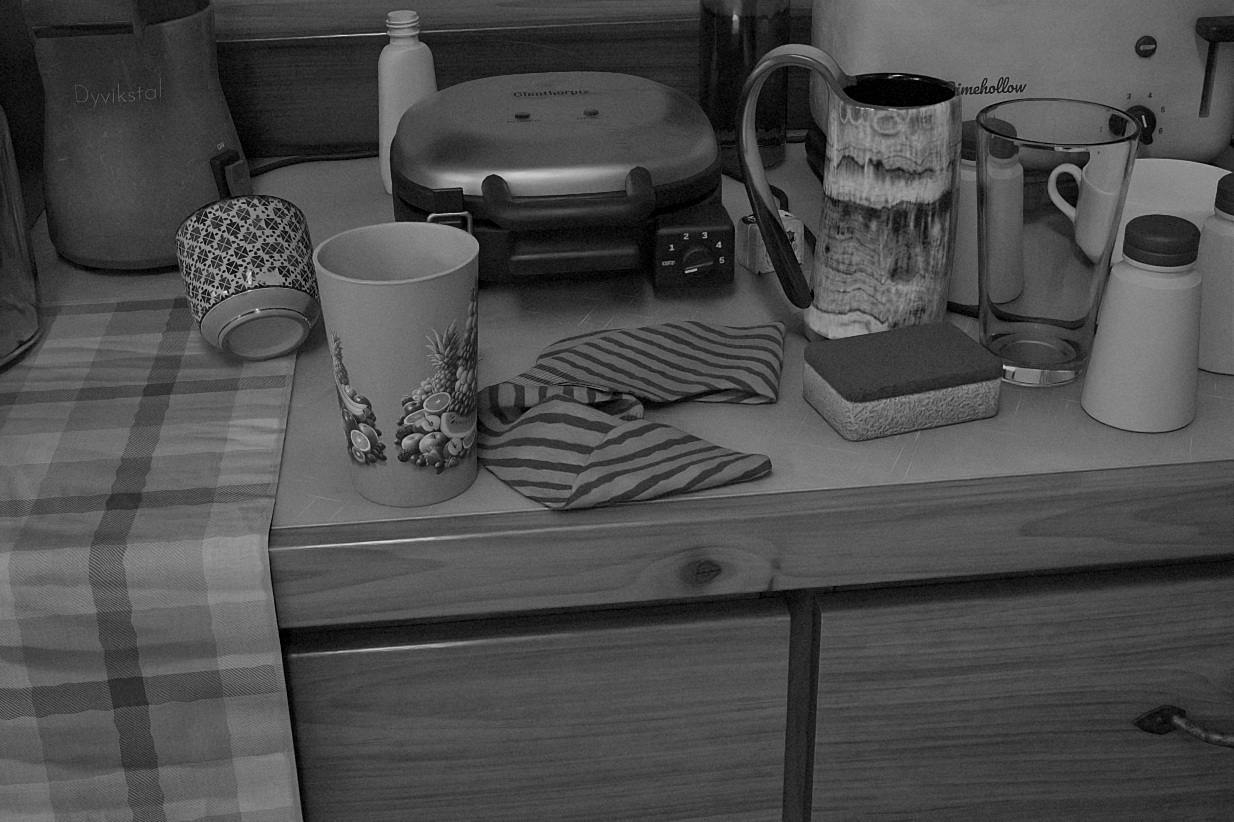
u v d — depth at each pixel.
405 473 0.794
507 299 1.040
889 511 0.801
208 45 1.066
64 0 1.024
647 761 0.875
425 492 0.801
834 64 0.922
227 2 1.272
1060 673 0.879
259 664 0.796
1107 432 0.863
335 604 0.790
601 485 0.795
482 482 0.826
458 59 1.294
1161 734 0.906
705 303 1.028
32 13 1.055
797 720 0.900
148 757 0.809
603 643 0.836
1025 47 1.081
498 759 0.863
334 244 0.793
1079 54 1.088
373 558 0.781
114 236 1.064
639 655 0.842
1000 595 0.855
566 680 0.844
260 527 0.783
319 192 1.235
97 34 1.013
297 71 1.284
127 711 0.796
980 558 0.821
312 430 0.881
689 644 0.843
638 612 0.847
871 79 0.941
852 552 0.810
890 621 0.850
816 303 0.955
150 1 1.028
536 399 0.864
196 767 0.818
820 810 0.905
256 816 0.838
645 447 0.832
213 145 1.080
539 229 0.950
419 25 1.297
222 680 0.797
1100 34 1.083
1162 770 0.921
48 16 1.043
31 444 0.870
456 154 1.005
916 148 0.888
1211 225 0.909
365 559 0.780
